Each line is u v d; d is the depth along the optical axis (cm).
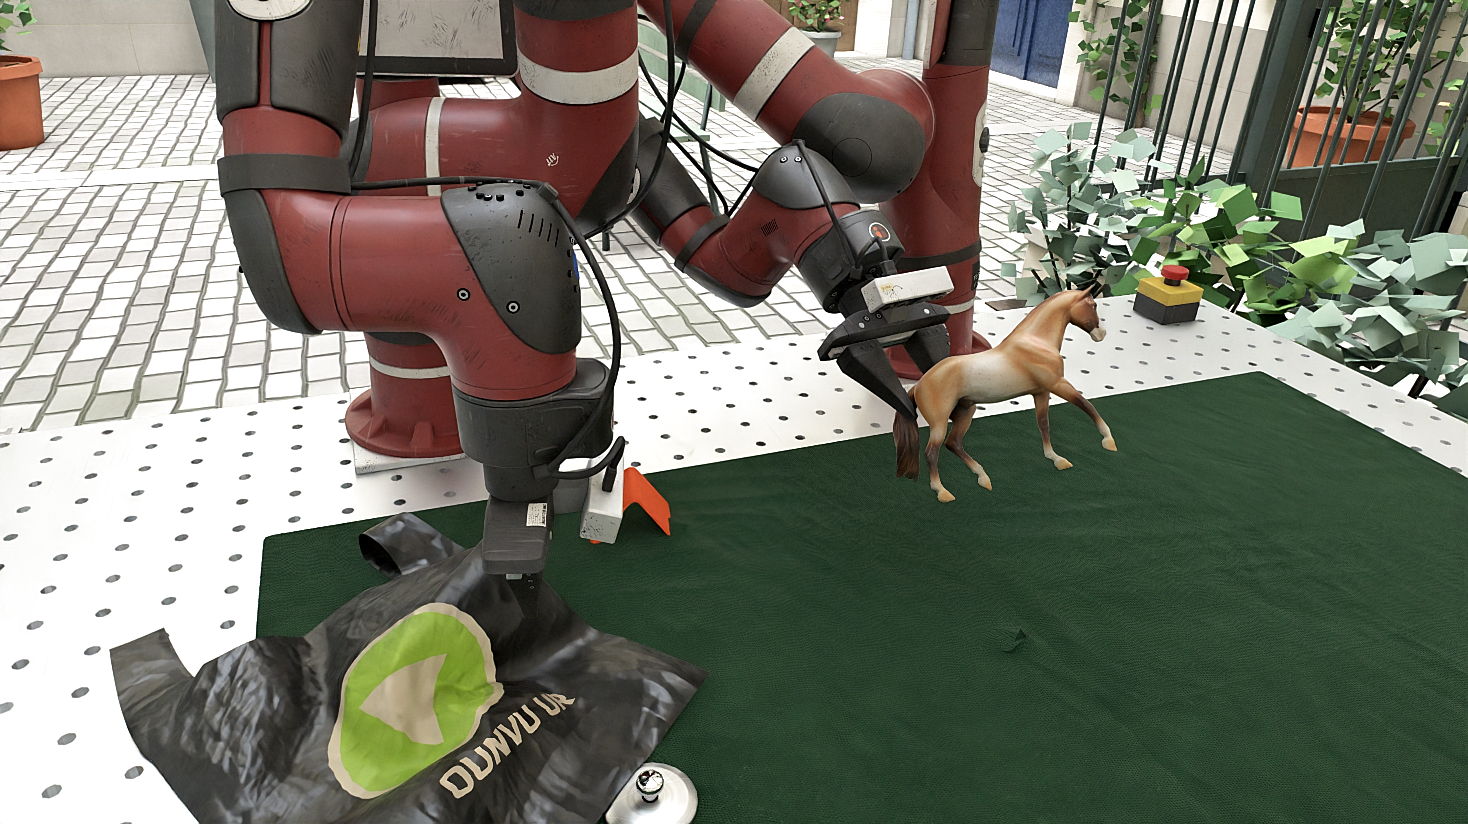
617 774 69.7
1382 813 70.1
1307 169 302.5
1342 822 69.3
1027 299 244.5
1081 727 76.5
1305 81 204.3
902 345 130.8
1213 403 127.7
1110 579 93.5
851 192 98.5
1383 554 98.7
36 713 74.5
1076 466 112.2
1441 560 98.1
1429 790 72.1
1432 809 70.6
